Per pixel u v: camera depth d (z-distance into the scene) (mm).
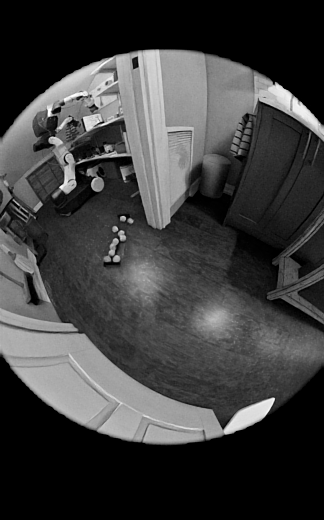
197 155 793
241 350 378
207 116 547
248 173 438
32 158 722
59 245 841
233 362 347
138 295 601
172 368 376
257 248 709
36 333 179
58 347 212
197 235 798
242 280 600
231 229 814
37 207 1469
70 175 925
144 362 396
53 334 273
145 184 546
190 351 423
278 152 247
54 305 537
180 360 399
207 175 831
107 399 123
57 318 468
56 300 560
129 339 468
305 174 200
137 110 229
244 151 427
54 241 879
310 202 262
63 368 138
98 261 729
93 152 1257
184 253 728
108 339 460
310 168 154
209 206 967
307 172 183
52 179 1496
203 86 250
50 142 436
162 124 316
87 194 1151
